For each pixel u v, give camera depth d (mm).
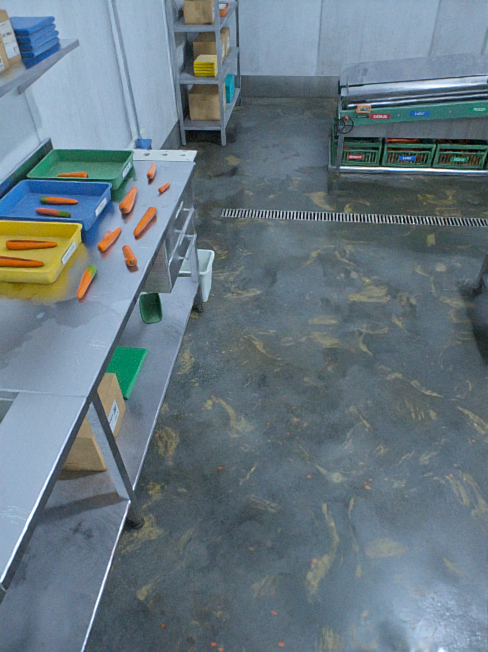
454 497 1899
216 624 1594
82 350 1319
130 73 3205
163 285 1982
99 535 1598
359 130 3857
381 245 3235
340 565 1721
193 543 1793
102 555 1550
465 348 2502
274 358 2486
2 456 1076
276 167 4179
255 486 1957
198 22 3980
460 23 4857
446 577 1682
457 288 2872
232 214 3595
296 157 4322
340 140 3814
